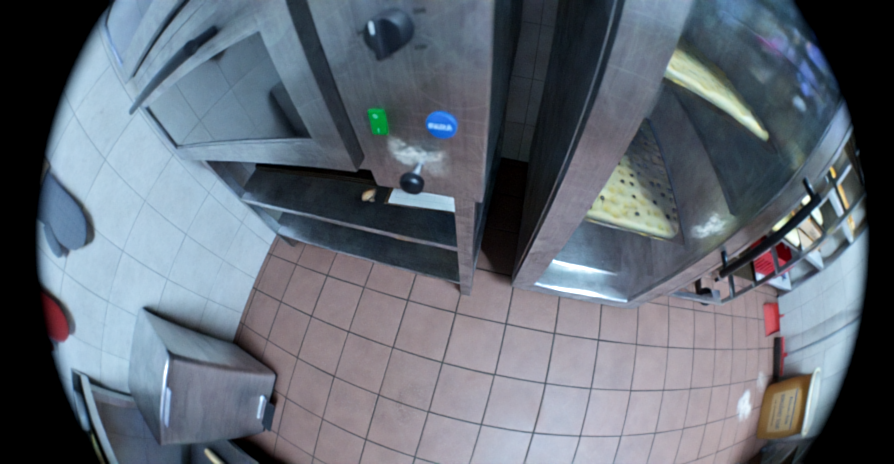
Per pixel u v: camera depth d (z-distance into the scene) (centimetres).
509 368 89.6
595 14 22.7
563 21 48.3
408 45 18.3
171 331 48.7
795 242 29.2
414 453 75.1
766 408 41.9
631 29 16.1
